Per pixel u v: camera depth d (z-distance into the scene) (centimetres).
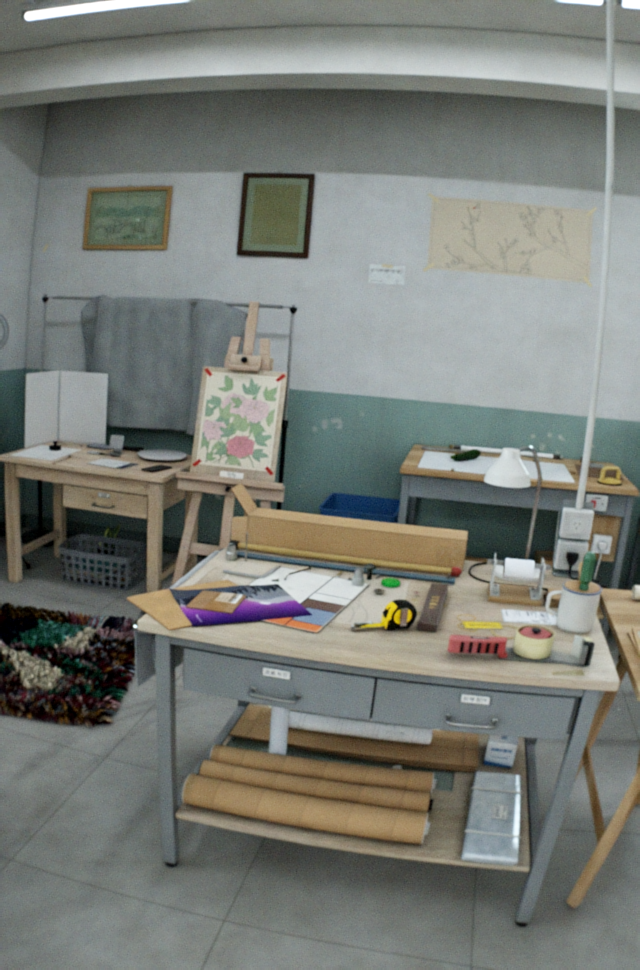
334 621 168.1
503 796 180.6
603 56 279.5
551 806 149.6
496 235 386.7
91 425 407.7
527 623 171.5
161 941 145.9
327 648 153.2
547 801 212.6
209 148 410.8
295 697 155.5
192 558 400.5
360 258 403.2
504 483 189.5
